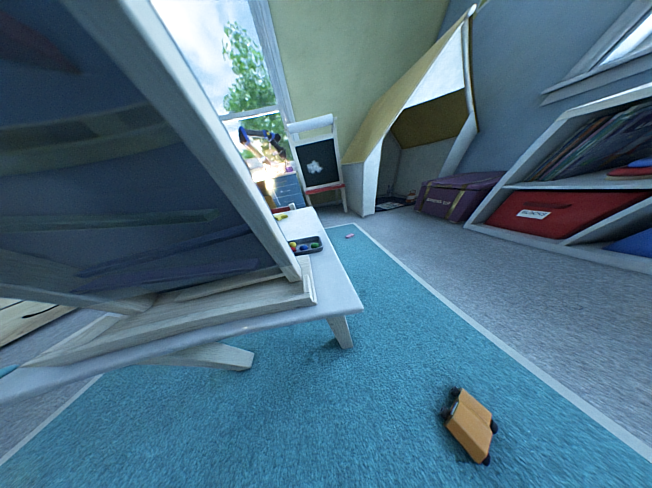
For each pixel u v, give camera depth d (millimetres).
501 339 499
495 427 370
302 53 1351
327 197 2212
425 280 718
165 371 587
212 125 111
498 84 1108
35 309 933
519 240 847
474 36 1216
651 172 618
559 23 952
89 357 225
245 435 425
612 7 860
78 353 211
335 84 1463
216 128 116
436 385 430
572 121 685
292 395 455
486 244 880
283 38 1308
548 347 482
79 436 521
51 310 962
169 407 505
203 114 105
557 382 431
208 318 206
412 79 1032
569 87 906
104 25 86
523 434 379
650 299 577
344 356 503
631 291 600
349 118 1619
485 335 506
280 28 1287
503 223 912
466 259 799
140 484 426
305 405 436
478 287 651
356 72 1443
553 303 576
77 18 85
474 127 1140
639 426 395
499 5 1127
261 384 488
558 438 378
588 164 736
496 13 1135
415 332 531
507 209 881
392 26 1355
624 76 819
